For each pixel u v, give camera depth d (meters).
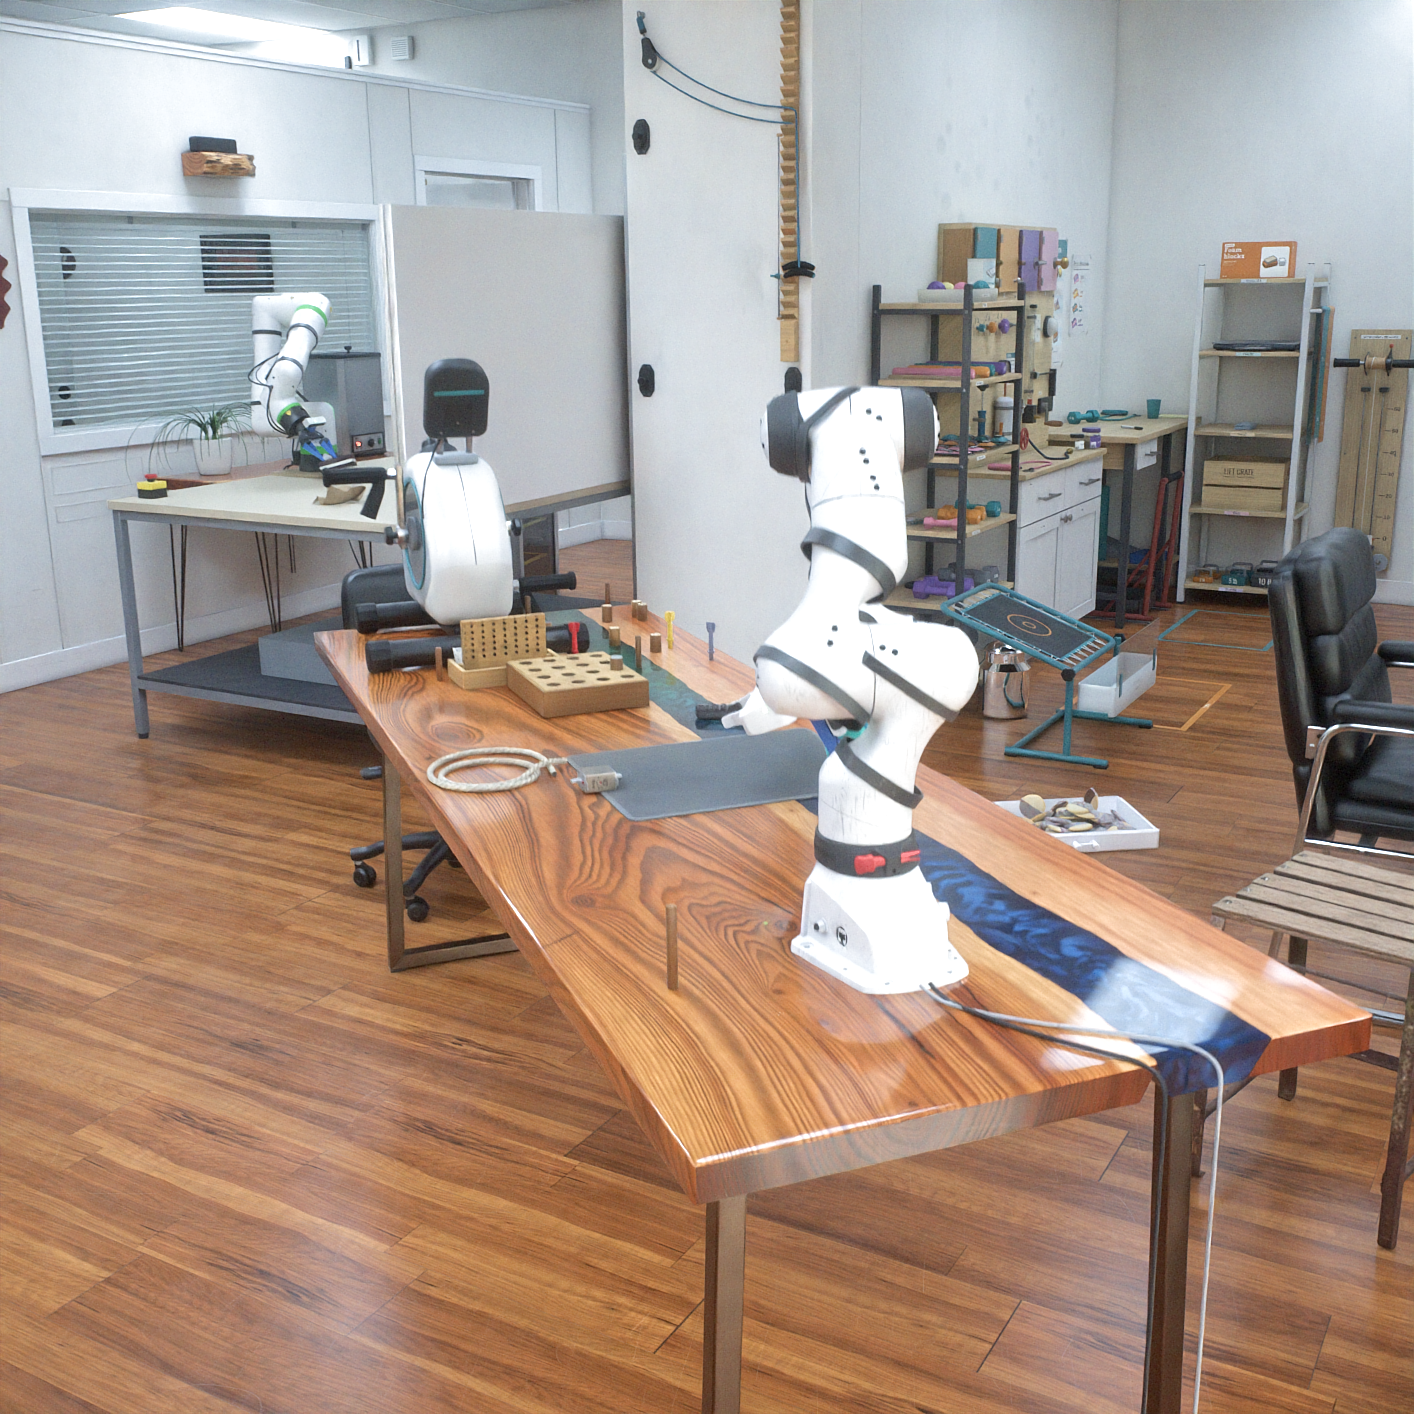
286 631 5.531
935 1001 1.753
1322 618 3.277
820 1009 1.738
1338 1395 2.242
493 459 5.033
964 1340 2.368
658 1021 1.714
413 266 4.597
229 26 9.563
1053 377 6.858
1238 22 7.292
